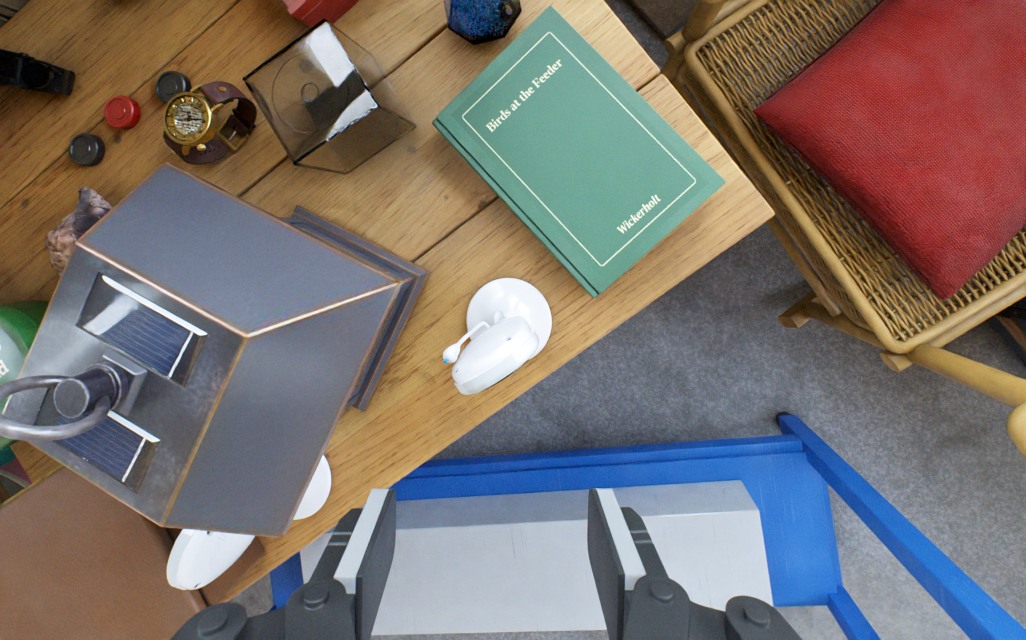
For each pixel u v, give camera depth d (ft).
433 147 1.361
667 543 2.806
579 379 3.699
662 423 3.613
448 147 1.355
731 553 2.759
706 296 3.582
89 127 1.512
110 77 1.502
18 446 1.531
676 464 3.123
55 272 1.520
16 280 1.539
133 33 1.493
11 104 1.549
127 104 1.463
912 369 3.392
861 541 3.423
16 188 1.543
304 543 1.398
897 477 3.397
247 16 1.442
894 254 2.193
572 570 2.877
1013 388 1.655
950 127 1.863
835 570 3.028
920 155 1.870
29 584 1.234
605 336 3.677
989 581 3.313
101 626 1.205
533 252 1.320
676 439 3.598
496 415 3.781
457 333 1.345
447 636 3.812
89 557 1.212
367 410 1.378
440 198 1.357
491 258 1.335
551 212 1.214
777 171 2.249
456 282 1.347
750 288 3.542
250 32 1.440
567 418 3.707
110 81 1.502
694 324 3.591
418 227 1.364
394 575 3.023
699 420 3.578
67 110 1.521
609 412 3.666
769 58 2.267
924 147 1.864
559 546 2.889
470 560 2.960
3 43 1.556
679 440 3.596
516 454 3.400
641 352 3.640
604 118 1.200
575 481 3.208
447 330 1.349
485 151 1.239
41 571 1.230
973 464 3.334
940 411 3.365
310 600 0.333
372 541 0.403
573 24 1.313
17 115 1.546
